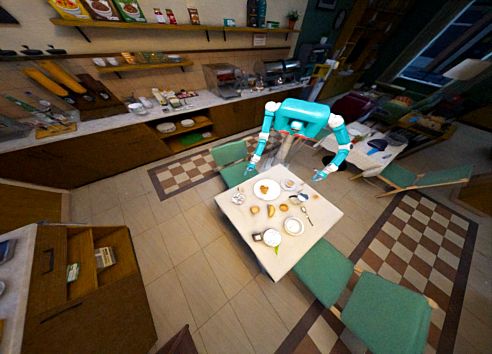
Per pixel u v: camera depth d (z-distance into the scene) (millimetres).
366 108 2655
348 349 1009
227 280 1223
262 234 882
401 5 2771
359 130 1813
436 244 1544
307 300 1169
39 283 653
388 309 659
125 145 1565
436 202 1923
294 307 1136
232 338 1008
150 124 1956
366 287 807
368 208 1792
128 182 1824
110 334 744
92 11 1023
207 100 1837
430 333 1087
